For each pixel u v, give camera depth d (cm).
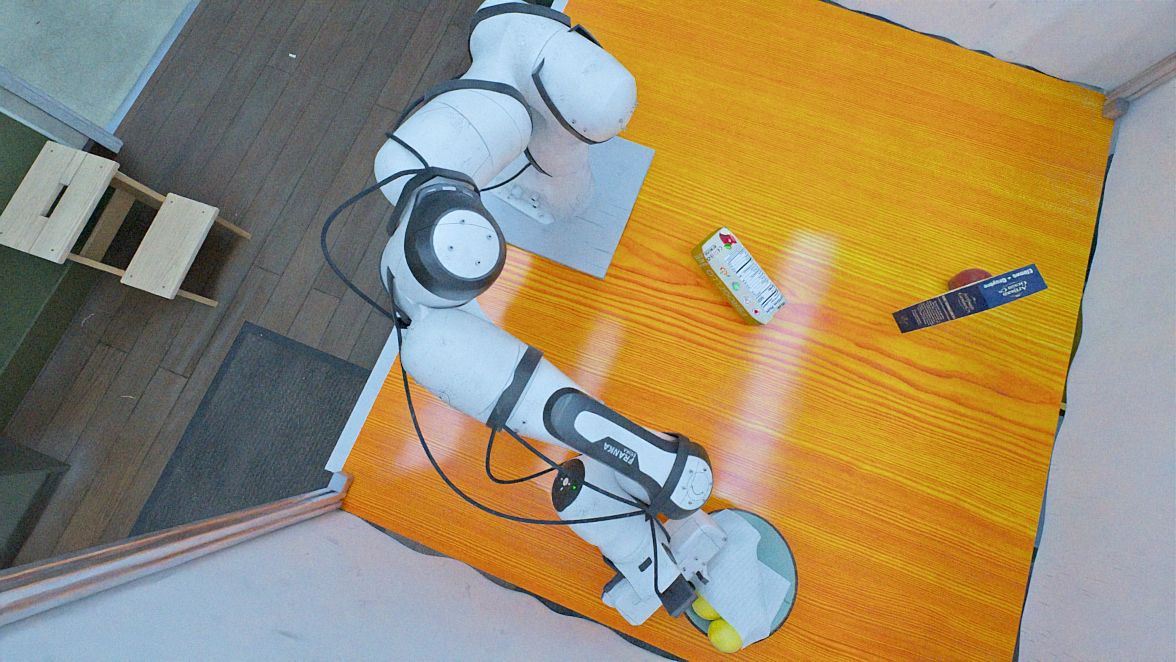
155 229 161.3
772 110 104.0
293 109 193.4
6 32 200.1
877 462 89.0
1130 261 89.6
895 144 102.5
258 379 170.6
